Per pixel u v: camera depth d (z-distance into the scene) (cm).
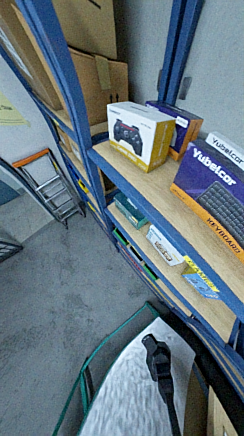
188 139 30.3
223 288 19.8
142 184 29.9
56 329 123.5
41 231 187.9
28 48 44.1
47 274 156.5
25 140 86.3
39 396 105.8
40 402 104.9
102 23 30.0
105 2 29.3
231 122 31.6
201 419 95.4
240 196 16.2
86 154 37.2
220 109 31.8
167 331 79.2
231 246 23.0
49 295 142.1
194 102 36.1
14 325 123.0
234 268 21.7
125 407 61.4
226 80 28.3
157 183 30.6
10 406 105.1
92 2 28.2
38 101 61.7
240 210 17.4
